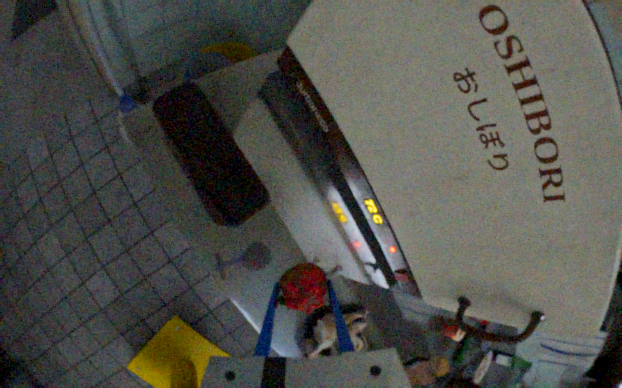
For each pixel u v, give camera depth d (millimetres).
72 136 800
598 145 69
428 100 175
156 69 981
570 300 116
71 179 796
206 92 296
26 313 575
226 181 257
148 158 262
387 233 341
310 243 344
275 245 323
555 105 89
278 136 335
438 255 262
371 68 201
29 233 658
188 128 242
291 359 116
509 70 105
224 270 292
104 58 482
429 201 234
